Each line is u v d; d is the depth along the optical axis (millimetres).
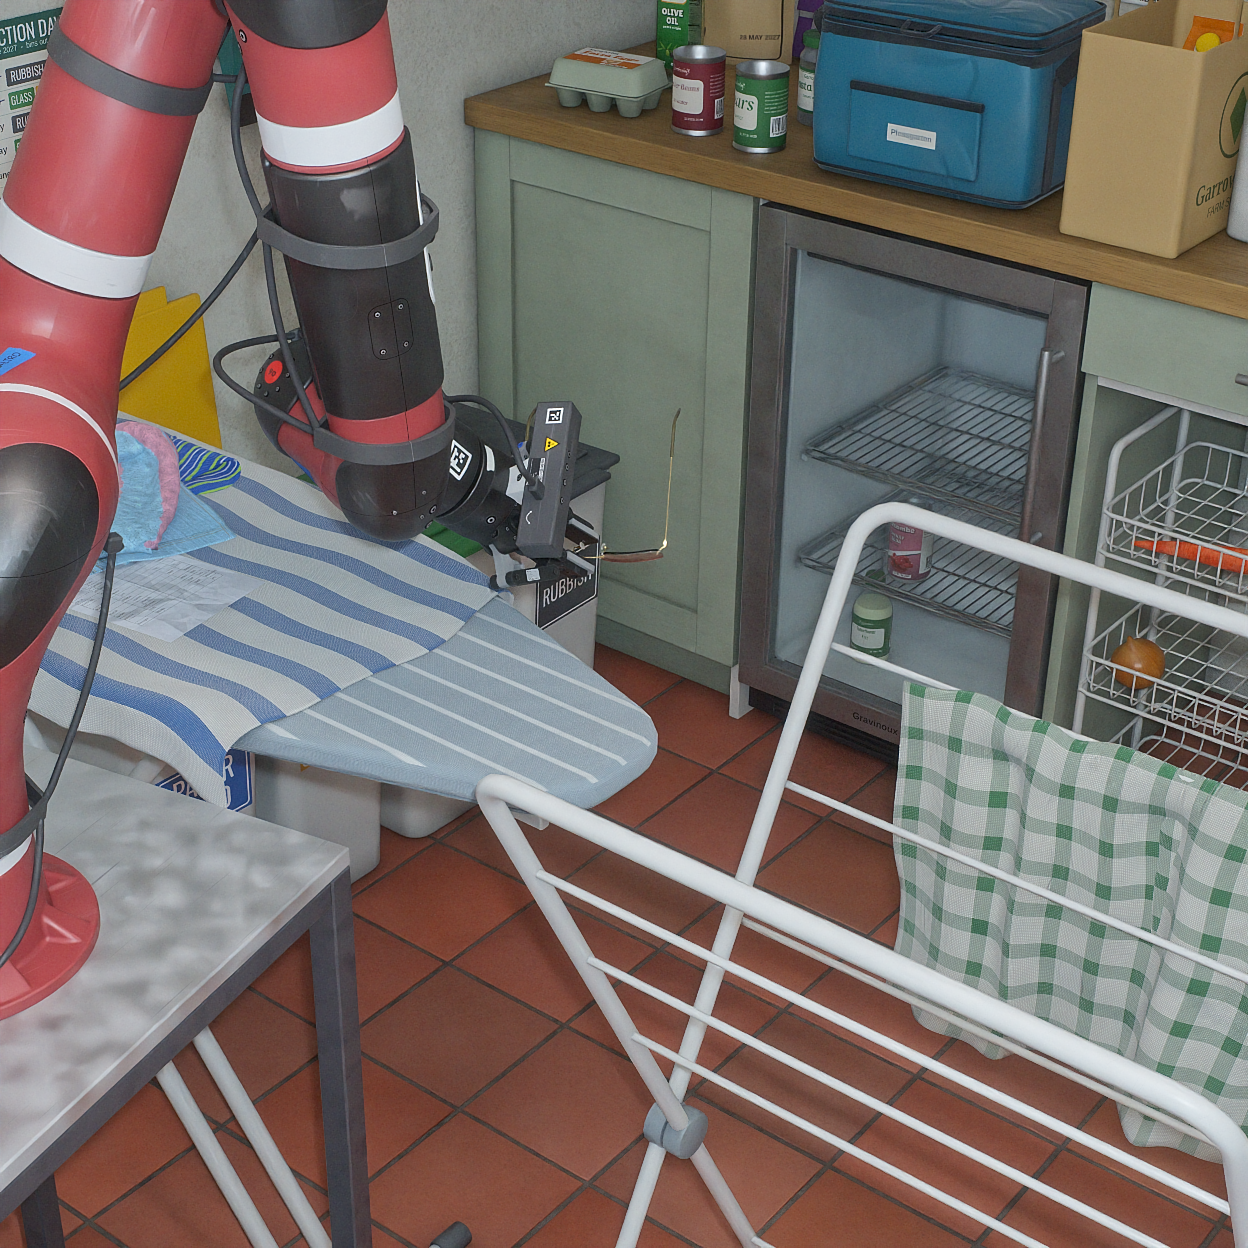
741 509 3184
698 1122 1762
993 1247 2401
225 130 2833
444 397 1678
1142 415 2901
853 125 2809
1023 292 2744
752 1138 2548
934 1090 2627
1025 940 1703
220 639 1797
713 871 1260
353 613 1839
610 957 2845
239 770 2685
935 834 1732
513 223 3252
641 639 3513
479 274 3327
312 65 1248
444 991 2779
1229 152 2642
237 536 1963
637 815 3138
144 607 1842
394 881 2987
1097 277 2642
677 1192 2469
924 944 1783
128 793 1650
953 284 2805
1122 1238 2416
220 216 2874
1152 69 2528
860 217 2825
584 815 1310
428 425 1440
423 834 3072
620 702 1719
